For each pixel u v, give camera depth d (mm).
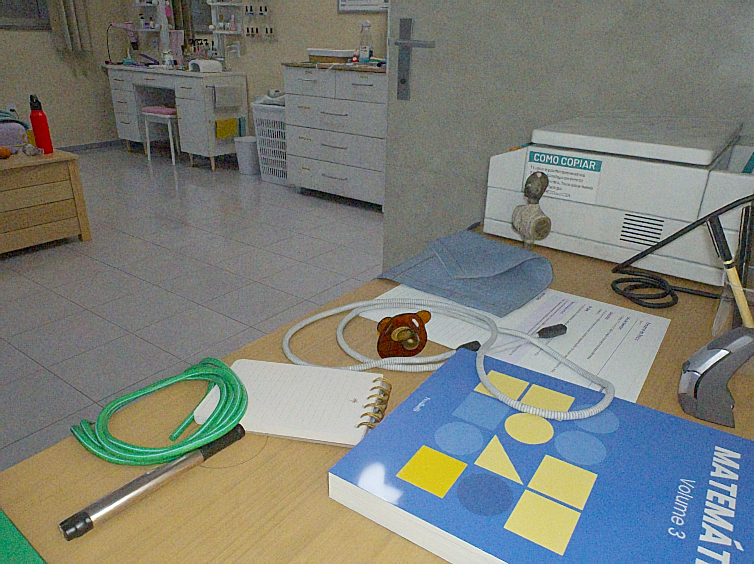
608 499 359
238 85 4473
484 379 474
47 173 2776
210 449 415
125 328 2150
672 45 1182
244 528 361
